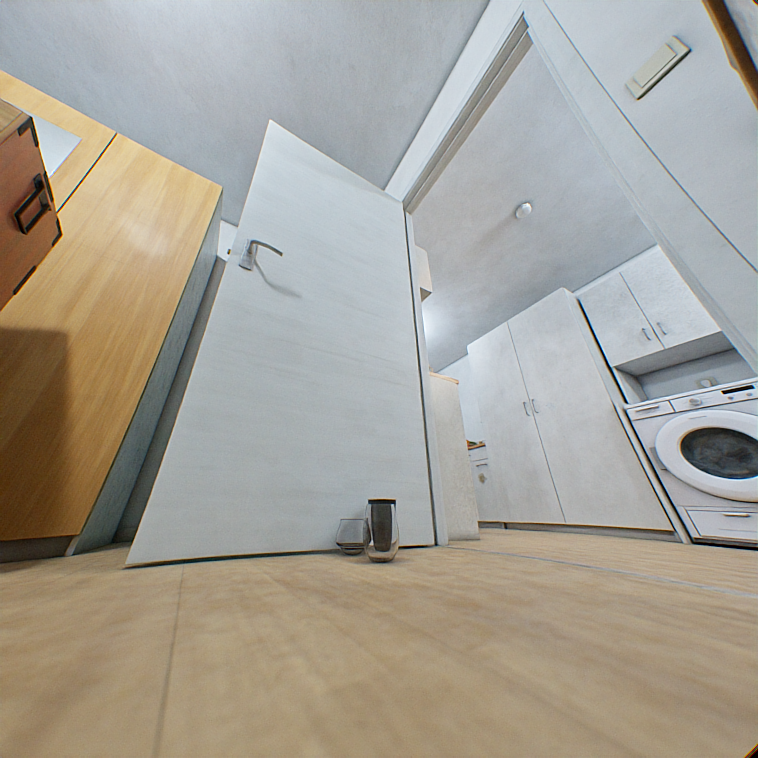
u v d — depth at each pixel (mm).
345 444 970
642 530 1946
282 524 779
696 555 1083
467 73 1505
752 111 574
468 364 4361
